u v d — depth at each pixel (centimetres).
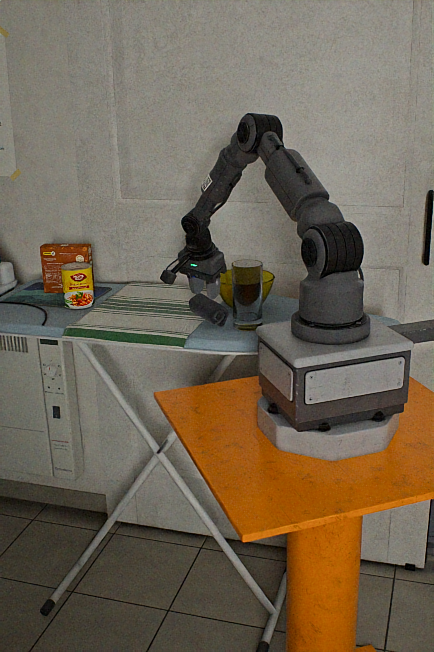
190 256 163.2
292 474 116.0
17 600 217.4
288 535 137.1
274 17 185.1
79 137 210.4
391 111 184.7
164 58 196.4
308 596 136.2
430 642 197.6
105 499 257.3
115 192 213.1
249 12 186.4
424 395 141.4
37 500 266.4
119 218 215.2
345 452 119.5
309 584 135.2
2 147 224.3
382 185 191.4
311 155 194.0
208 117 198.4
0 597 218.7
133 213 213.5
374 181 191.6
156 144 205.0
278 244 204.3
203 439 127.4
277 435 122.7
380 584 220.4
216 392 145.1
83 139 210.2
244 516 105.7
